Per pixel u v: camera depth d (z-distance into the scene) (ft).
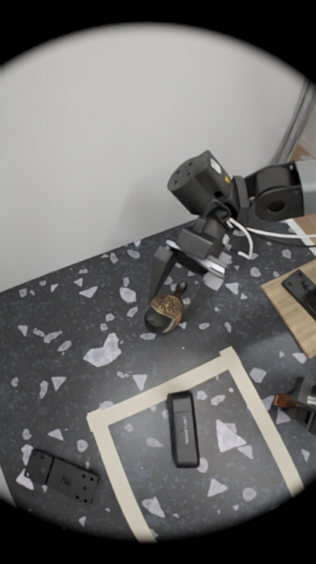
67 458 1.384
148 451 1.397
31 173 1.224
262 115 1.480
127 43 0.858
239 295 1.873
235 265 2.004
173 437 1.281
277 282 1.881
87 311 1.857
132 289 1.933
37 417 1.504
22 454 1.390
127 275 1.997
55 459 1.348
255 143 1.696
